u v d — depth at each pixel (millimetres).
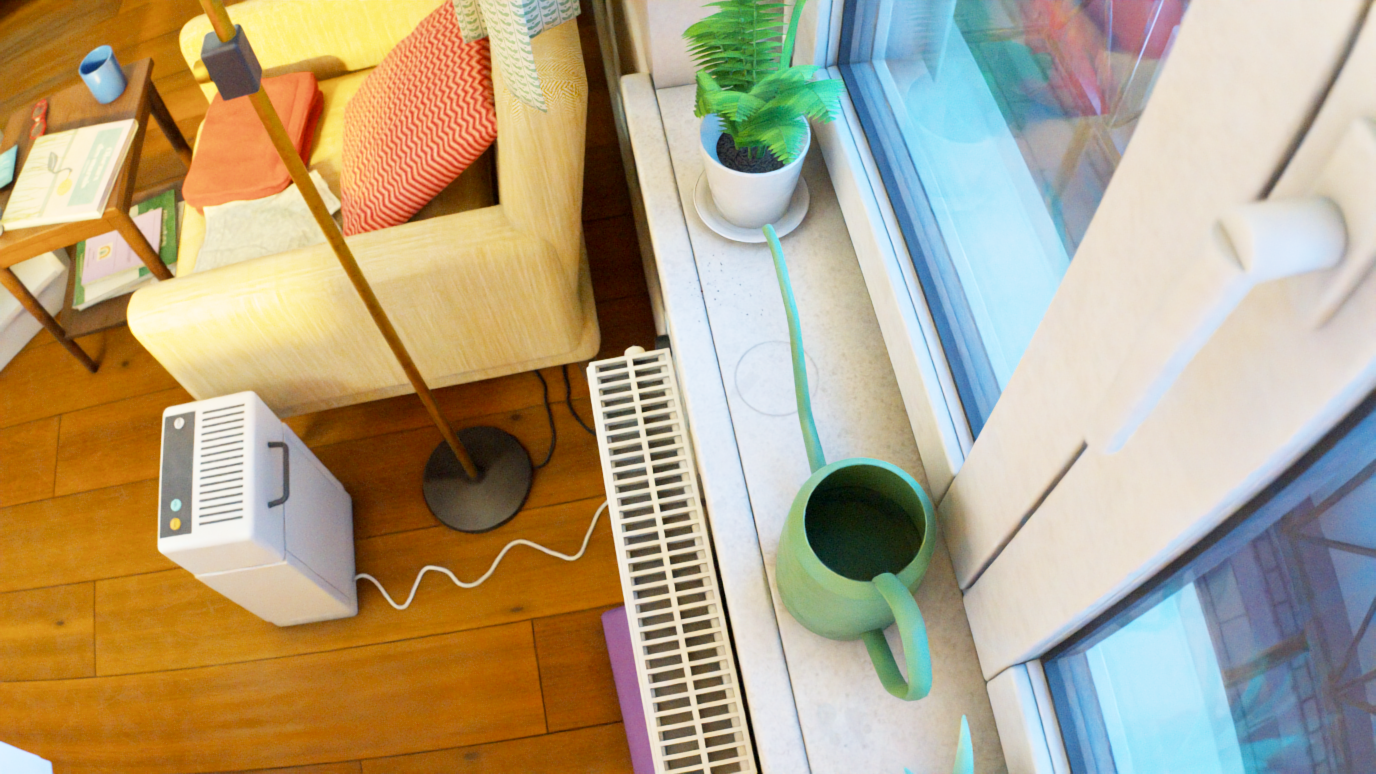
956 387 714
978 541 650
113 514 1786
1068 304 449
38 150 1549
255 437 1362
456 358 1555
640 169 959
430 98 1381
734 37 820
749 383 847
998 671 648
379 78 1510
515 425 1856
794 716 719
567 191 1271
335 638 1672
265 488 1365
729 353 861
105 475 1826
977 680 725
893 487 722
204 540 1280
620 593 1704
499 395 1886
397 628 1681
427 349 1514
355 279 1177
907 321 744
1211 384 334
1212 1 277
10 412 1903
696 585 958
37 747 1550
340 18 1633
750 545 782
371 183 1434
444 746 1584
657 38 945
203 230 1560
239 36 812
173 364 1392
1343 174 221
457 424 1861
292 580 1463
